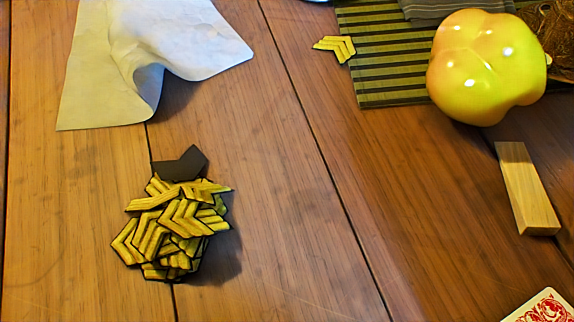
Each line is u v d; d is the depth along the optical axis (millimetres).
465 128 469
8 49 531
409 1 552
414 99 486
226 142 459
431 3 552
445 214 415
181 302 371
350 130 468
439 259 391
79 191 428
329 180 434
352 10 566
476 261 390
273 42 540
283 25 556
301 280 380
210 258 391
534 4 541
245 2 580
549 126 470
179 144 458
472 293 375
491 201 422
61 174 438
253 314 365
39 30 549
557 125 471
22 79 505
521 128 469
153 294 374
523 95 418
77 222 410
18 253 395
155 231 379
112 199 423
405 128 469
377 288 383
